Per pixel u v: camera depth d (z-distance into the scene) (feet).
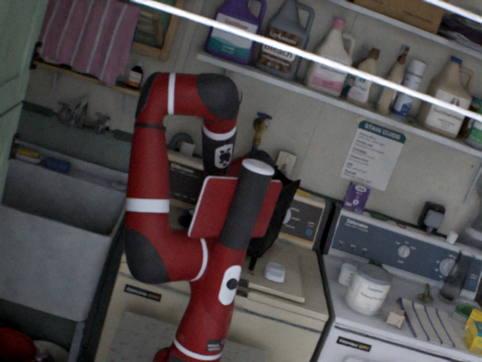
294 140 9.747
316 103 9.577
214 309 6.310
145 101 5.771
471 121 9.472
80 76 8.908
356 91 8.923
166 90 5.773
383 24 9.238
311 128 9.701
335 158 9.878
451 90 8.996
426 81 9.555
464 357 8.313
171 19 8.914
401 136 9.813
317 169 9.920
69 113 9.360
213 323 6.345
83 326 8.556
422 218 10.119
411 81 9.163
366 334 8.127
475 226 10.045
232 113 5.979
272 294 7.957
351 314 8.204
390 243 9.758
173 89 5.779
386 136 9.800
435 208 10.062
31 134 9.461
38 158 9.348
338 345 8.163
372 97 9.594
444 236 10.395
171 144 9.468
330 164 9.905
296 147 9.786
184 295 7.762
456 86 9.050
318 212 9.564
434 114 9.099
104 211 9.502
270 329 7.981
